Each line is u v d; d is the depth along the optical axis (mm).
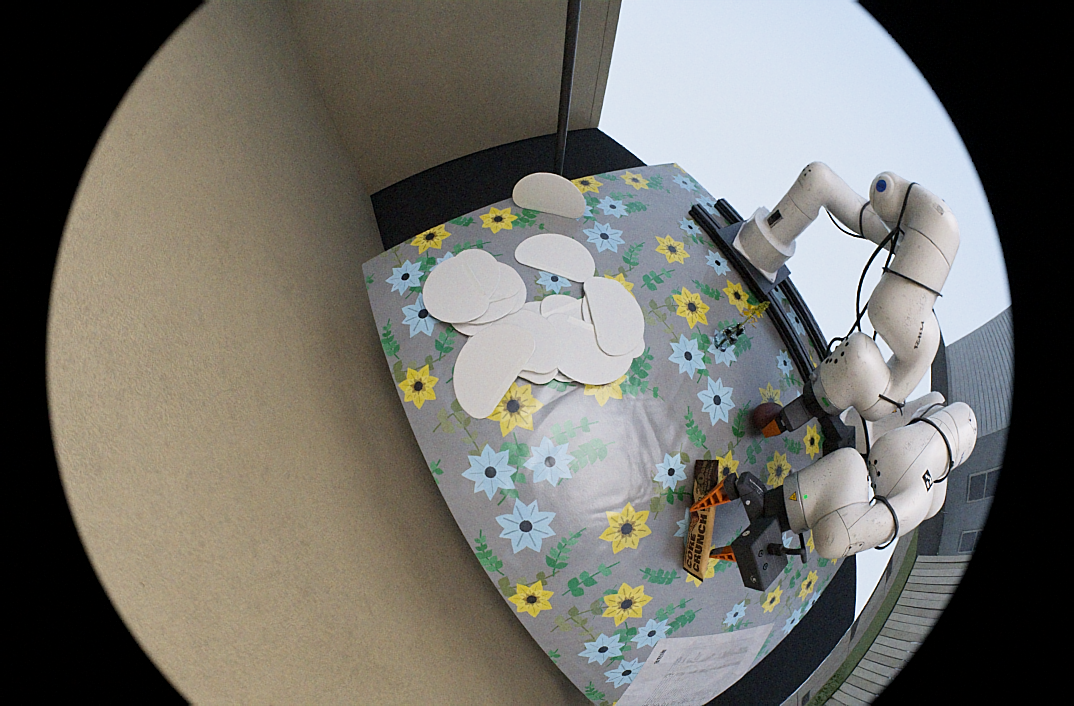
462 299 420
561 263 472
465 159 1766
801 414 261
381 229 1535
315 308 425
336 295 549
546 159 1763
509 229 501
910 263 77
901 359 114
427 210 1577
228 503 112
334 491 271
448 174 1703
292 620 97
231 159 181
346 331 539
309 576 151
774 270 436
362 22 490
